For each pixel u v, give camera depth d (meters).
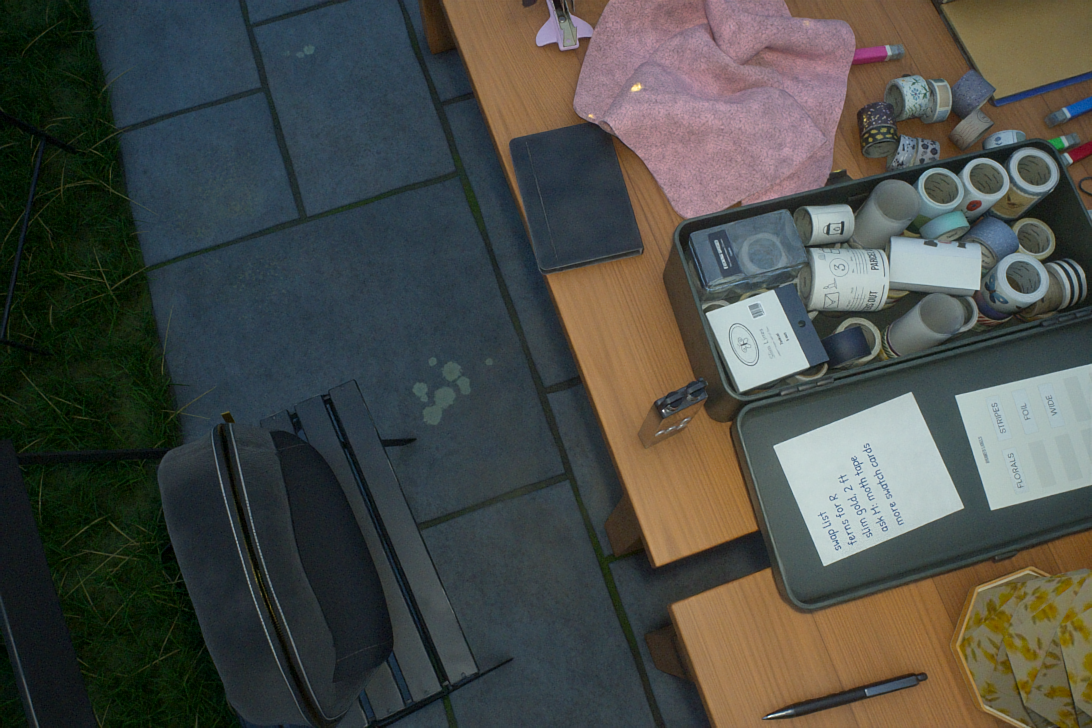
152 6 1.754
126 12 1.749
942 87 0.804
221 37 1.733
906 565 0.668
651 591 1.424
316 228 1.611
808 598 0.658
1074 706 0.589
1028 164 0.743
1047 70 0.852
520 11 0.872
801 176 0.805
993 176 0.734
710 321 0.692
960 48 0.863
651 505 0.727
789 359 0.683
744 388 0.676
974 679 0.680
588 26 0.862
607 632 1.404
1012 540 0.670
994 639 0.663
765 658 0.692
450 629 0.973
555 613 1.412
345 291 1.574
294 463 0.935
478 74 0.849
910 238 0.713
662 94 0.781
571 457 1.489
